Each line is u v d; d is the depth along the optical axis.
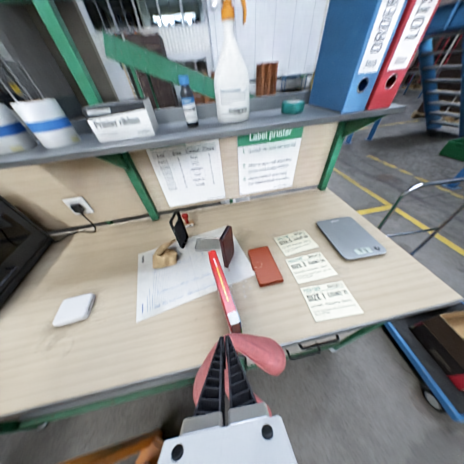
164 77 2.431
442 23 2.121
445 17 2.089
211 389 0.129
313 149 0.794
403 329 1.058
